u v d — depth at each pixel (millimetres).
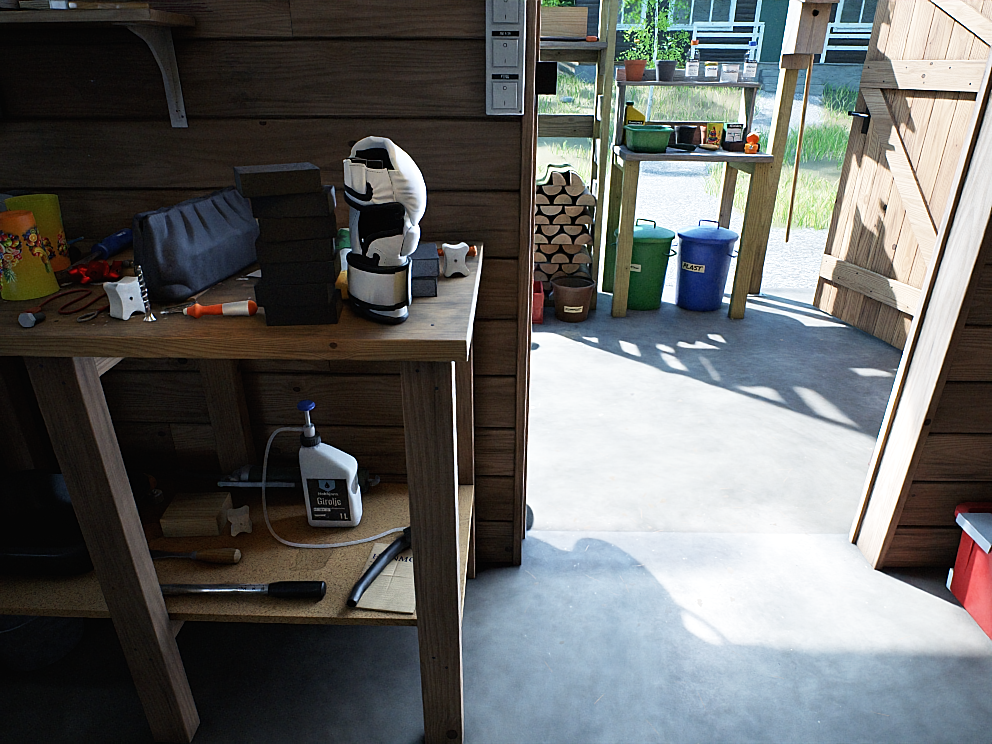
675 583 1658
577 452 2232
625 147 3357
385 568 1272
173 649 1183
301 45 1201
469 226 1341
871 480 1709
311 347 853
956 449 1548
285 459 1597
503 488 1620
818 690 1366
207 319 912
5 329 874
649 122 3488
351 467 1336
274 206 816
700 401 2583
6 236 950
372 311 893
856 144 3194
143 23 1091
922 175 2838
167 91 1223
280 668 1413
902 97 2900
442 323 901
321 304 878
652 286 3504
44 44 1208
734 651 1461
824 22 3073
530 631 1514
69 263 1151
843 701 1341
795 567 1712
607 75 3067
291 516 1426
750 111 3315
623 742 1260
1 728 1269
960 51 2600
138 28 1107
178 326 886
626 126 3238
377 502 1475
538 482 2067
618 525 1872
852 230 3276
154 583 1117
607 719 1305
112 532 1026
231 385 1443
